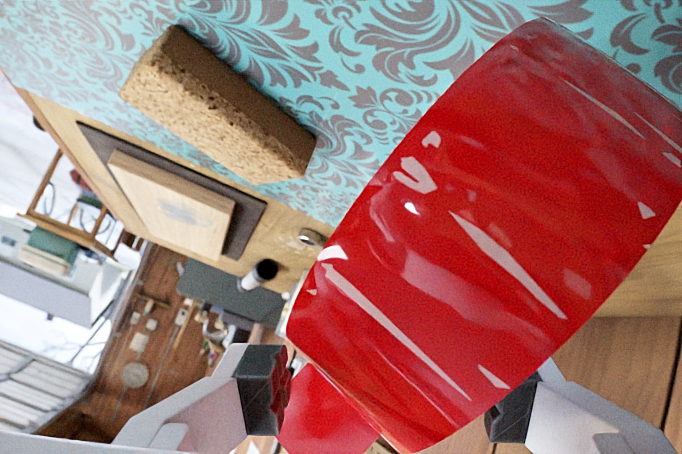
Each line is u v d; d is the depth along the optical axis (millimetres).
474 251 64
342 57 185
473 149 64
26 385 3754
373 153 258
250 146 242
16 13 230
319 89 215
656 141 61
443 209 65
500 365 64
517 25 135
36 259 3213
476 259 64
